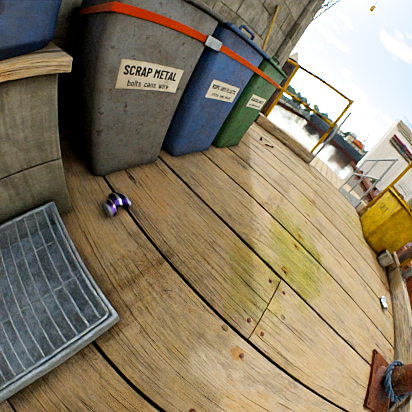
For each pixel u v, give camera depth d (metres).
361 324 0.695
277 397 0.349
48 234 0.381
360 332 0.652
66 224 0.441
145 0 0.224
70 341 0.211
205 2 0.609
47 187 0.343
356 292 0.863
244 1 0.709
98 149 0.515
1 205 0.240
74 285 0.346
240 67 0.670
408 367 0.335
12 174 0.239
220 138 1.153
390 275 1.252
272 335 0.498
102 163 0.571
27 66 0.125
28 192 0.299
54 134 0.277
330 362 0.484
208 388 0.326
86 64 0.342
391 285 1.152
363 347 0.587
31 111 0.200
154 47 0.365
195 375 0.341
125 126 0.530
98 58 0.298
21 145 0.222
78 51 0.352
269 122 2.313
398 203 1.261
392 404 0.304
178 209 0.691
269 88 1.005
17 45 0.100
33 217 0.328
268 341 0.479
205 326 0.444
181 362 0.353
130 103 0.472
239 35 0.496
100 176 0.614
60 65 0.172
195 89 0.643
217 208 0.795
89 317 0.319
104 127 0.468
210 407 0.288
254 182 1.119
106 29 0.243
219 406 0.296
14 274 0.264
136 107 0.502
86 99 0.410
